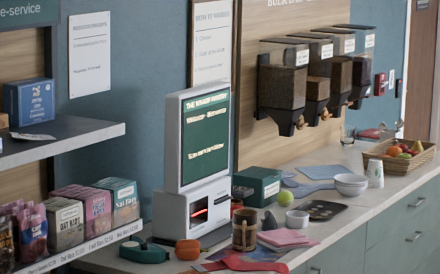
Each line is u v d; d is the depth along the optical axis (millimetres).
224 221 3489
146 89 3423
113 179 2831
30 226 2448
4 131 2653
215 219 3431
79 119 2847
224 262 3104
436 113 6567
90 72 3127
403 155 4340
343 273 3665
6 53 2731
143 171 3485
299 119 4050
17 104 2704
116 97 3278
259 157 4200
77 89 3083
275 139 4306
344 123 4998
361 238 3771
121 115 3318
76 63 3059
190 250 3136
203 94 3268
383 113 5464
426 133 6564
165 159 3224
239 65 3941
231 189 3554
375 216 3868
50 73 2875
